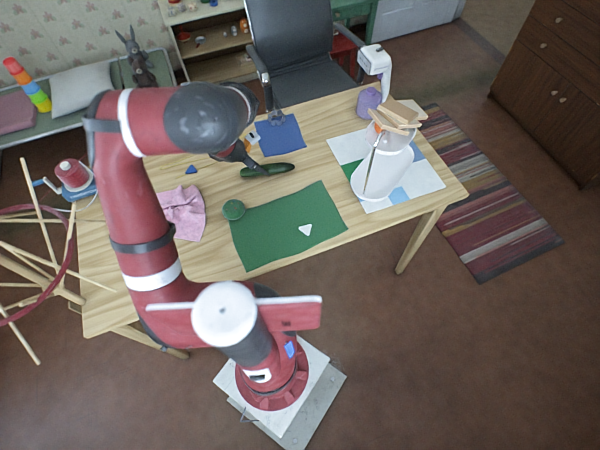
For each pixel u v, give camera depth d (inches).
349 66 108.66
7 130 79.33
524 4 126.39
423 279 71.87
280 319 20.80
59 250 77.19
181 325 20.99
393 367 63.25
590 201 80.88
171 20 82.03
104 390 62.16
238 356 19.39
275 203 45.48
